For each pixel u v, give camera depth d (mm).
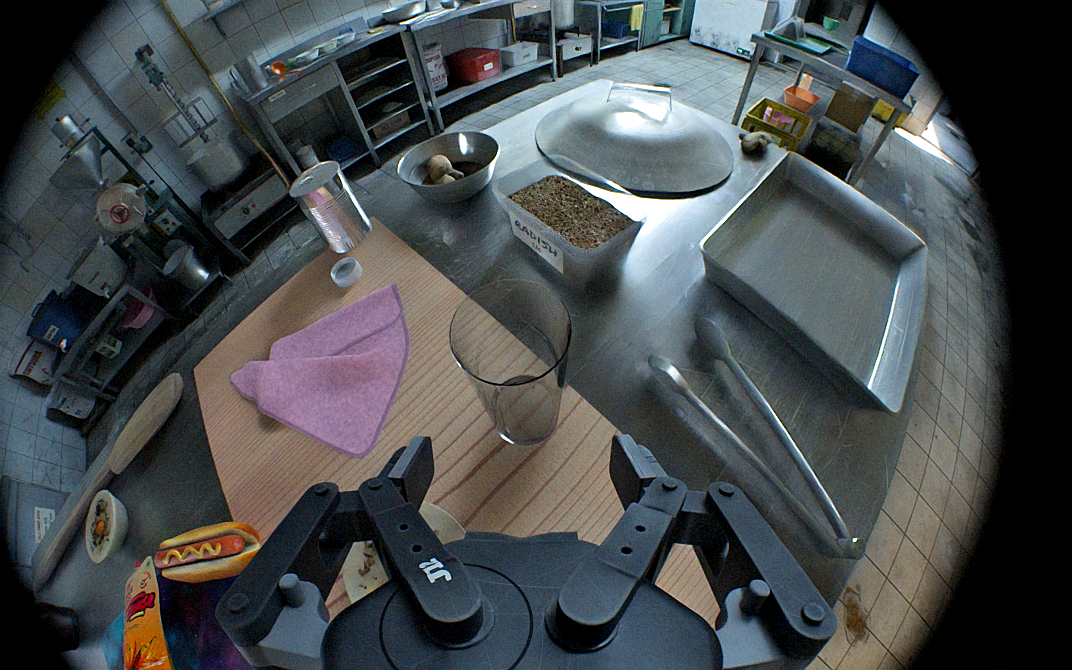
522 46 2277
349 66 1840
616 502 247
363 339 358
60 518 311
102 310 1239
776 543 61
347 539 97
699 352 295
